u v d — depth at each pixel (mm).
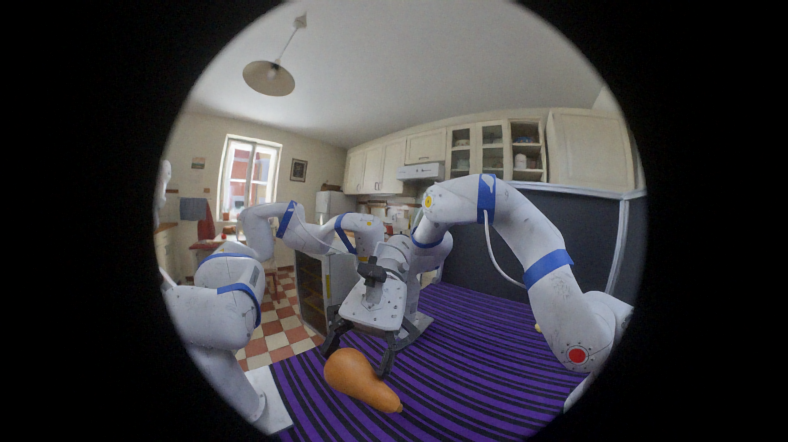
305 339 1075
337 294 1146
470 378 318
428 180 1536
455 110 1506
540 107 1010
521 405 189
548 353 333
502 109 1268
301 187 2473
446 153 1402
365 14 481
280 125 1836
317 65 884
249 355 677
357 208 2795
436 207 308
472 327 567
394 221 2195
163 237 600
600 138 444
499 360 368
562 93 711
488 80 941
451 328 569
